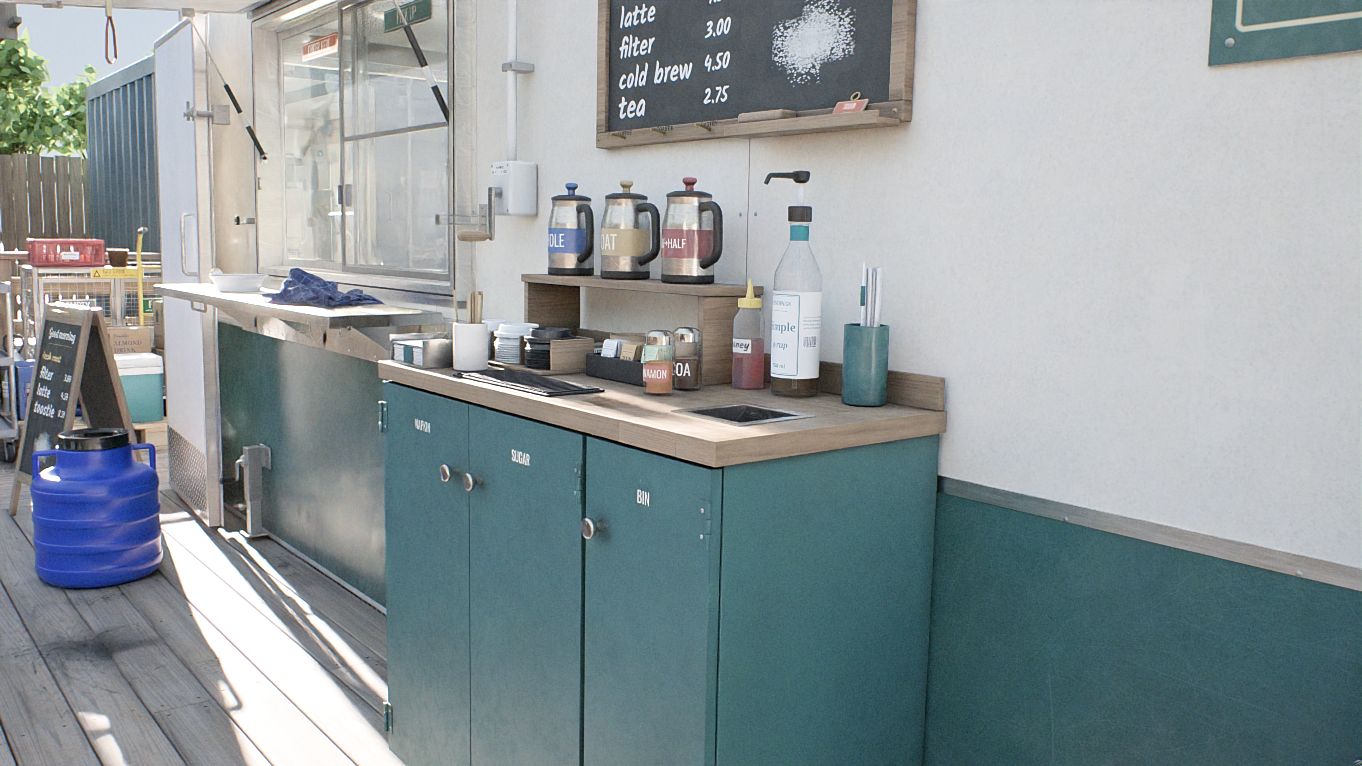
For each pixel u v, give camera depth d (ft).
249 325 12.454
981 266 5.126
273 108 12.630
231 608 10.902
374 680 9.227
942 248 5.294
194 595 11.264
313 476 12.167
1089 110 4.648
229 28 13.543
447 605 6.377
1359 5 3.793
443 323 8.815
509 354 6.689
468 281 8.983
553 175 7.955
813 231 5.959
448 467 6.096
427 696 6.672
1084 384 4.748
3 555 12.472
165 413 19.236
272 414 13.125
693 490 4.522
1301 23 3.945
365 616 10.768
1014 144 4.945
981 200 5.103
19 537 13.213
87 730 8.168
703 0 6.477
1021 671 5.084
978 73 5.071
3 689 8.849
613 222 6.709
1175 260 4.397
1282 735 4.173
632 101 7.081
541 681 5.586
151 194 29.126
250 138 13.159
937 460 5.337
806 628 4.875
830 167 5.832
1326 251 3.953
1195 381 4.363
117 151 31.808
